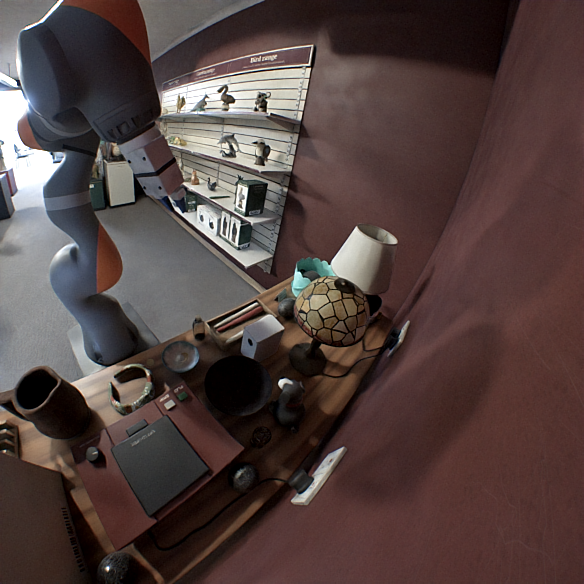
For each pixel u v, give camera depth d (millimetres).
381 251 612
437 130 768
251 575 97
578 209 62
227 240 1840
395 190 1012
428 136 808
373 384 475
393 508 78
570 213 69
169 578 129
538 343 65
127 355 670
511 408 59
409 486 85
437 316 316
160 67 2581
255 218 1506
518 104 208
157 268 2073
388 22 709
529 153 150
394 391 282
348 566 56
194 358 570
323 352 674
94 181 2755
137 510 187
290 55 1150
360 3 748
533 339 70
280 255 1753
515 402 59
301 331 747
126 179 3128
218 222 1864
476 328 153
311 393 536
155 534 190
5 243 1758
